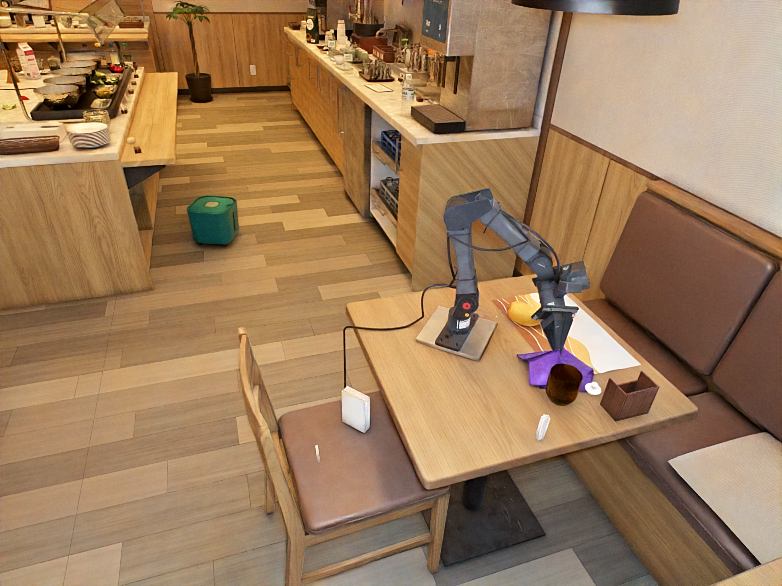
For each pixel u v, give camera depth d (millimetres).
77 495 1856
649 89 2018
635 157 2135
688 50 1832
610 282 2144
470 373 1395
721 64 1724
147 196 3309
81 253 2730
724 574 1405
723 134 1753
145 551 1694
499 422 1252
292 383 2367
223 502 1852
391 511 1385
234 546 1718
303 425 1585
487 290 1741
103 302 2847
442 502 1453
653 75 1990
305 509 1353
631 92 2105
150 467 1965
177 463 1984
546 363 1347
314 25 4790
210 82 6448
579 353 1477
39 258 2677
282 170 4608
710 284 1725
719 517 1381
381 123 3387
